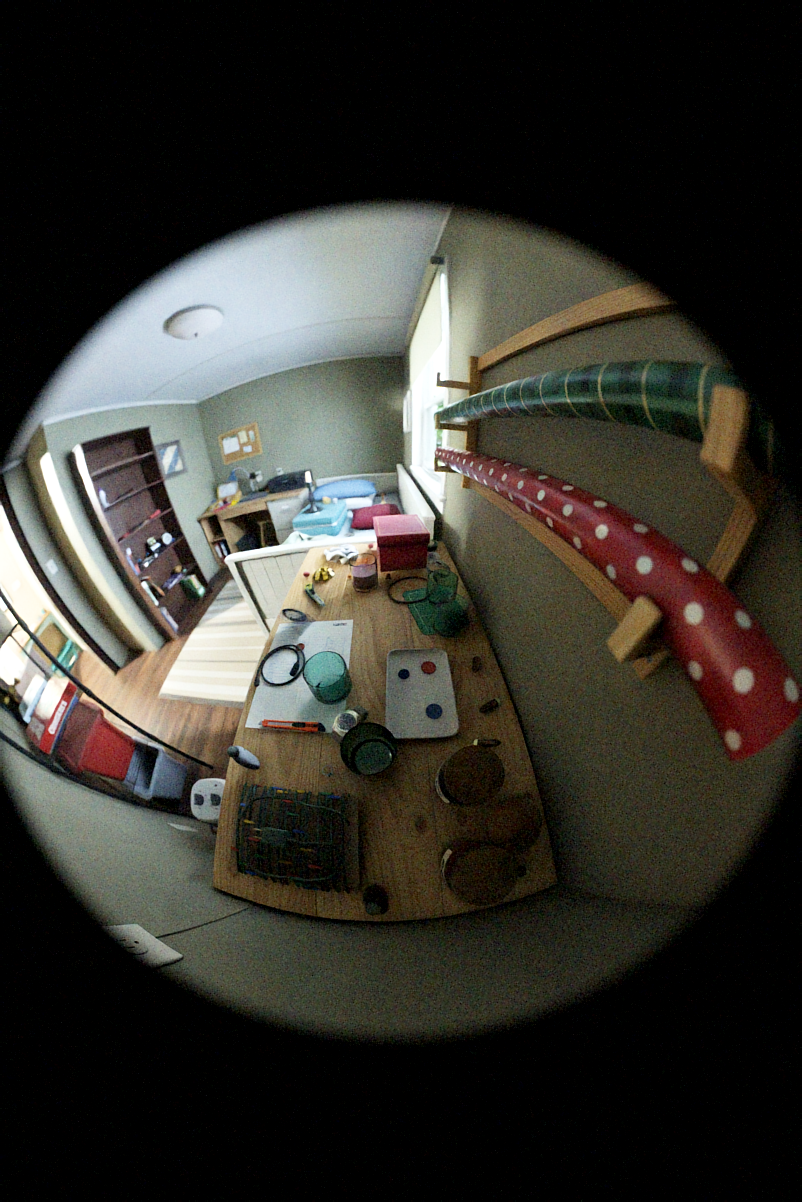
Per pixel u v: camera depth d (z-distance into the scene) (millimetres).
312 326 722
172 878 117
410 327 648
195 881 146
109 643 1165
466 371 399
